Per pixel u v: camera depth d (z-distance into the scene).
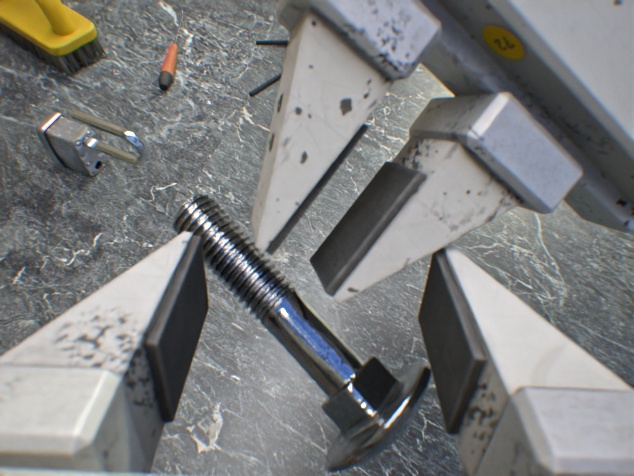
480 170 0.086
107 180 0.441
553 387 0.062
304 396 0.337
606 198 0.098
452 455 0.318
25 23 0.507
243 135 0.479
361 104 0.079
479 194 0.088
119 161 0.454
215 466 0.309
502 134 0.081
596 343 0.366
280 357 0.352
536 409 0.055
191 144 0.470
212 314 0.369
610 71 0.075
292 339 0.092
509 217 0.432
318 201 0.435
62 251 0.396
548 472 0.050
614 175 0.093
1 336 0.353
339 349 0.092
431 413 0.333
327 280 0.092
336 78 0.077
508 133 0.081
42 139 0.411
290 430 0.324
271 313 0.093
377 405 0.087
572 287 0.394
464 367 0.073
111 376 0.057
